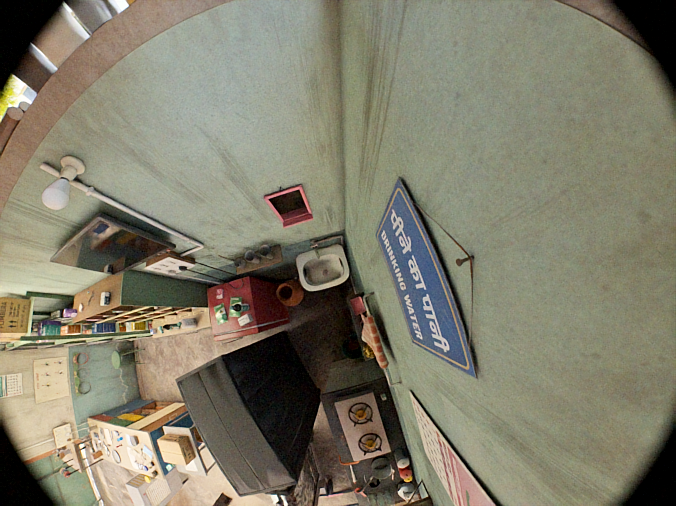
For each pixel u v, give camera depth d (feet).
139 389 5.413
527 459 0.235
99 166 0.737
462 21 0.174
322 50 0.766
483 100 0.249
